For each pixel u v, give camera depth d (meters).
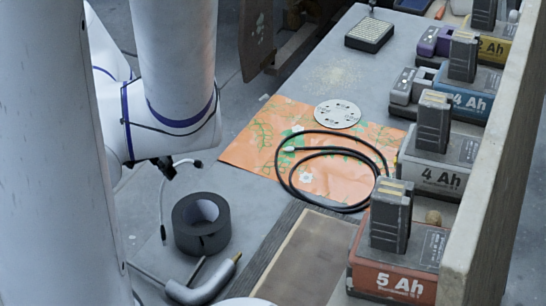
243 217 1.327
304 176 1.457
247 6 3.043
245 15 3.037
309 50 3.998
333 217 1.335
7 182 0.436
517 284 2.446
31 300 0.485
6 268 0.472
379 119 1.672
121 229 2.560
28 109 0.425
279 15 4.395
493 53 1.064
